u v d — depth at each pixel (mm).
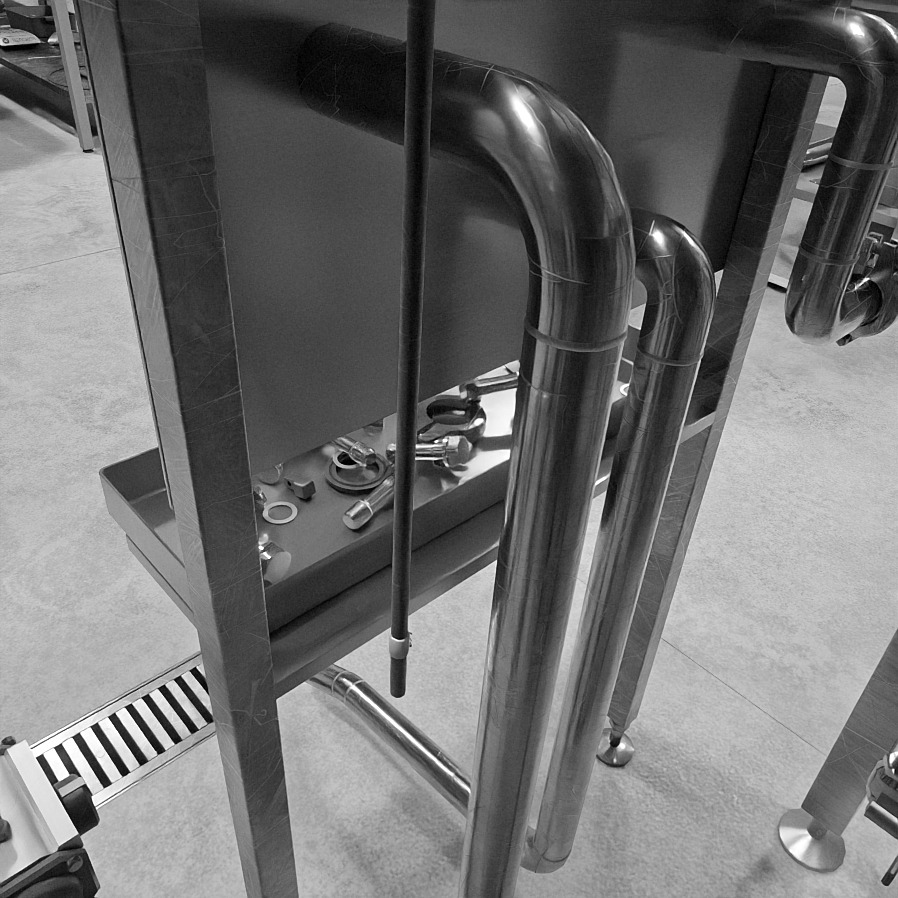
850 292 607
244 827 548
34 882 470
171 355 331
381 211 410
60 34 2851
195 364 339
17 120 3398
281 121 348
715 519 1510
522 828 480
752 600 1344
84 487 1485
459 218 450
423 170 187
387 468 621
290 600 509
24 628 1212
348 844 973
